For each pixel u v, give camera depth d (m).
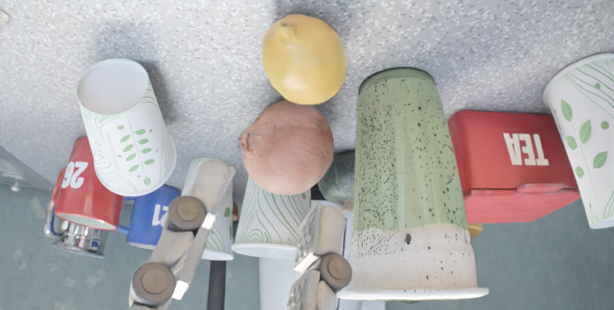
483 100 0.260
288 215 0.309
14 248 0.680
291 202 0.316
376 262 0.185
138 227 0.521
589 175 0.181
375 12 0.200
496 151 0.251
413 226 0.183
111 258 0.669
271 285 0.418
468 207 0.263
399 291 0.163
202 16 0.222
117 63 0.273
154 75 0.288
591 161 0.180
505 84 0.237
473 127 0.263
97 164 0.308
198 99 0.314
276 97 0.296
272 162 0.255
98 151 0.281
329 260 0.116
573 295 0.553
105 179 0.318
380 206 0.200
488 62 0.220
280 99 0.298
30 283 0.646
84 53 0.270
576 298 0.549
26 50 0.274
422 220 0.182
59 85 0.319
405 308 0.596
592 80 0.186
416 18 0.198
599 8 0.154
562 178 0.231
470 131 0.262
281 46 0.186
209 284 0.453
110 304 0.628
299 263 0.126
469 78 0.239
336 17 0.208
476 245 0.637
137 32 0.242
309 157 0.252
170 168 0.337
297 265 0.128
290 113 0.261
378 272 0.181
